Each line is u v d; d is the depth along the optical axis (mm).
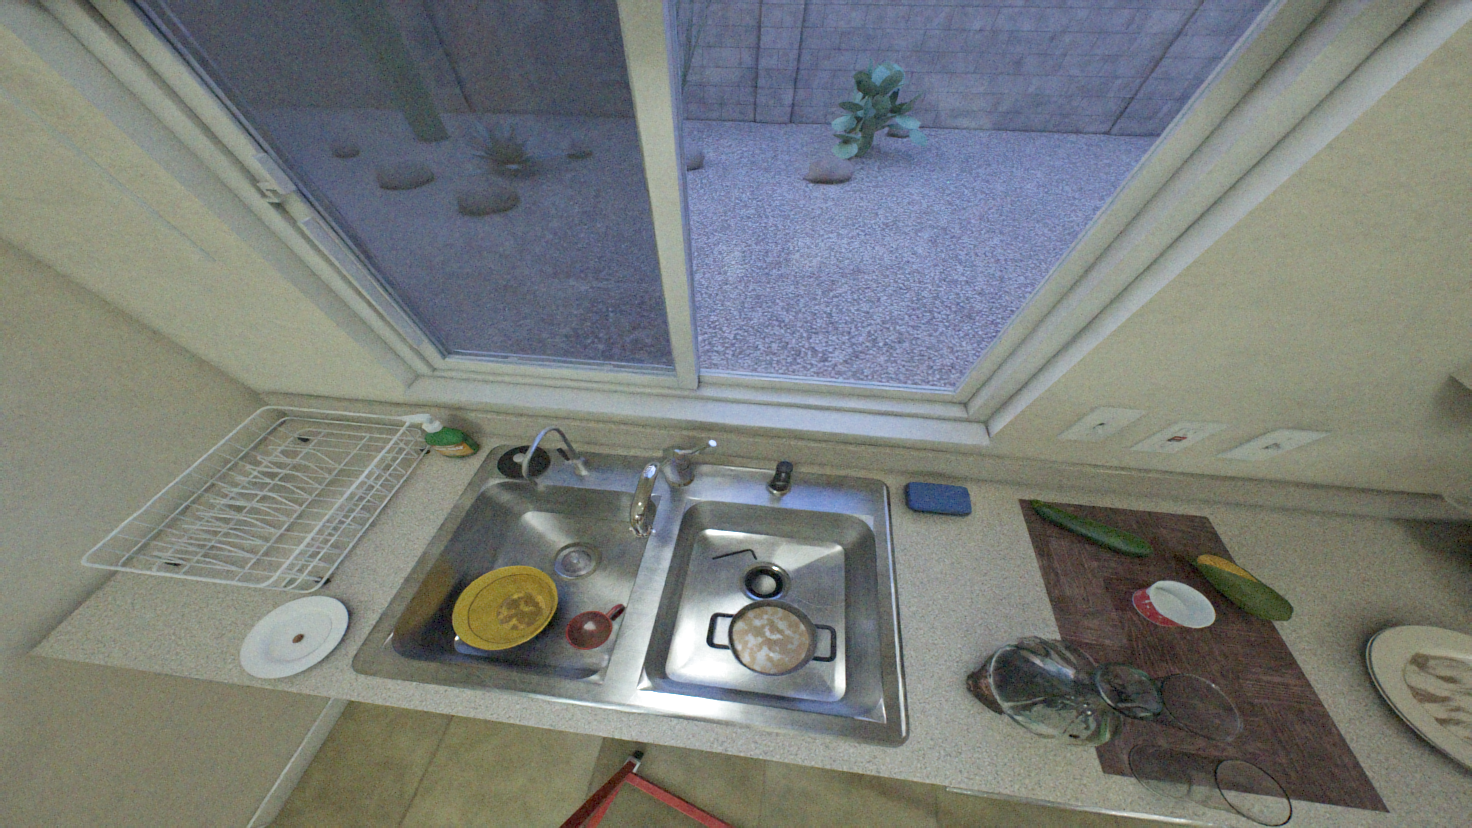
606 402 900
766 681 867
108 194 569
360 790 1266
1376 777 631
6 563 714
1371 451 743
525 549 1050
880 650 739
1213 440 767
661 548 857
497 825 1217
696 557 1033
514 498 1040
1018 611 782
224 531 865
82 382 763
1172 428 742
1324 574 827
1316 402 653
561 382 920
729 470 979
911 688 704
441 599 868
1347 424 689
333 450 1021
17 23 415
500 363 907
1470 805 611
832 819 1226
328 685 706
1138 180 483
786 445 926
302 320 761
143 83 479
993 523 897
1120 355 615
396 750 1327
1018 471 911
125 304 779
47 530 751
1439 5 318
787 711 680
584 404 896
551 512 1106
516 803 1248
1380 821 600
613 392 919
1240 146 415
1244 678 712
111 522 825
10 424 697
